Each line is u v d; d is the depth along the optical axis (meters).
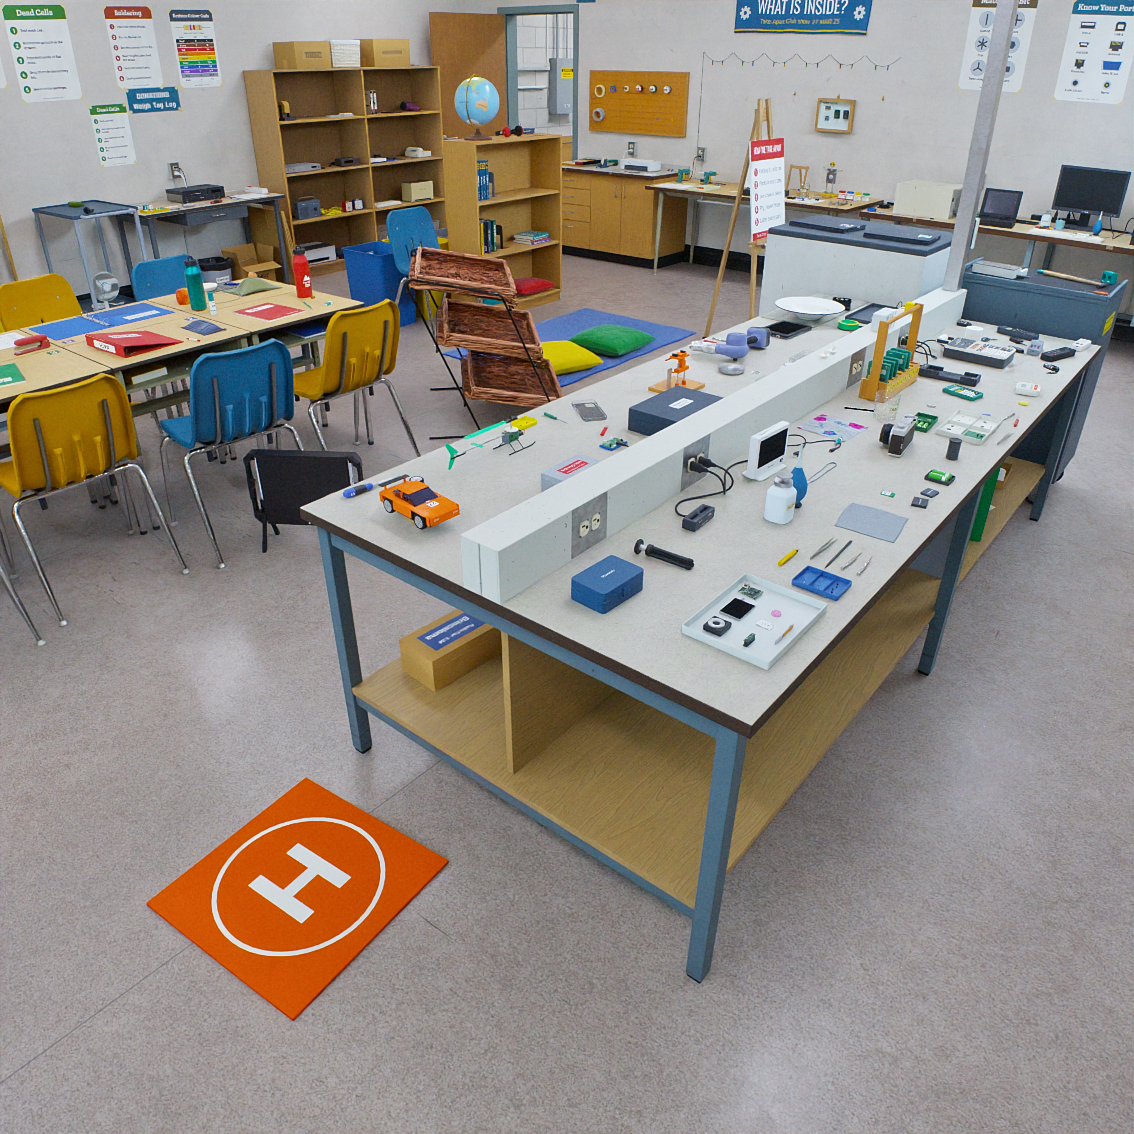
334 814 2.197
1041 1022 1.715
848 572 1.786
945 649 2.831
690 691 1.454
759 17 6.709
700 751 2.075
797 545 1.883
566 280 7.352
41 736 2.444
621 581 1.665
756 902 1.983
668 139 7.664
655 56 7.416
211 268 6.594
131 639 2.859
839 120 6.652
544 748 2.081
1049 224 5.725
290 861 2.065
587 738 2.113
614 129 7.933
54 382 2.999
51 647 2.816
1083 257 5.981
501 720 2.169
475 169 5.636
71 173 6.033
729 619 1.634
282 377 3.199
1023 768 2.353
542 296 6.575
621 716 2.183
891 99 6.366
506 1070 1.644
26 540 2.850
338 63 7.043
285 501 3.296
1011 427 2.494
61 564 3.277
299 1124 1.548
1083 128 5.662
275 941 1.874
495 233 6.094
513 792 1.965
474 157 5.599
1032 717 2.536
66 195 6.059
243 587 3.142
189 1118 1.550
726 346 2.964
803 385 2.472
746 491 2.111
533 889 2.015
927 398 2.695
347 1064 1.649
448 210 5.933
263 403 3.492
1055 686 2.662
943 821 2.191
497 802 2.251
